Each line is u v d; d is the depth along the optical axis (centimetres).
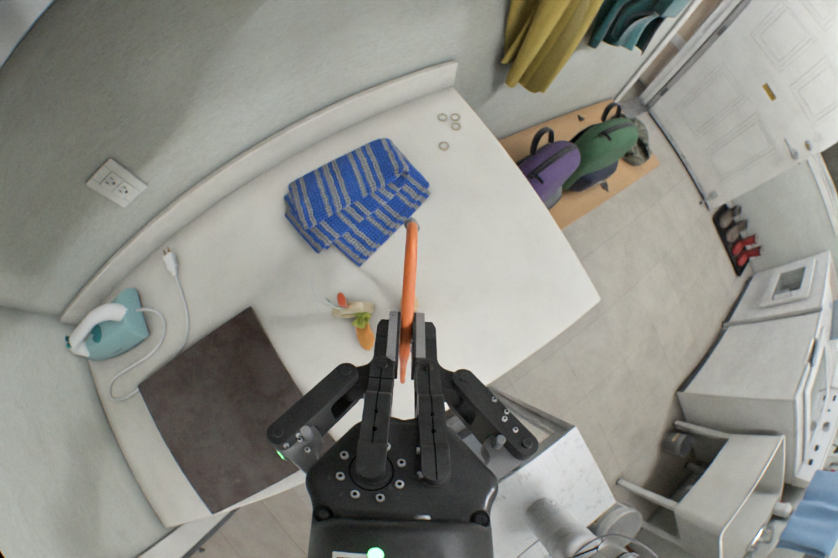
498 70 70.8
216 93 36.2
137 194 39.8
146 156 35.7
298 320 54.6
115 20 13.9
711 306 160.0
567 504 59.9
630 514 113.0
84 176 27.4
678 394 142.4
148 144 34.2
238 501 42.3
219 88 35.7
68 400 34.5
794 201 108.4
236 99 40.0
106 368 47.6
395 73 55.9
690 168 174.7
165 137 35.8
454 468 12.1
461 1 43.2
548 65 59.4
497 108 90.9
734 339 132.4
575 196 112.9
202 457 43.2
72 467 25.8
